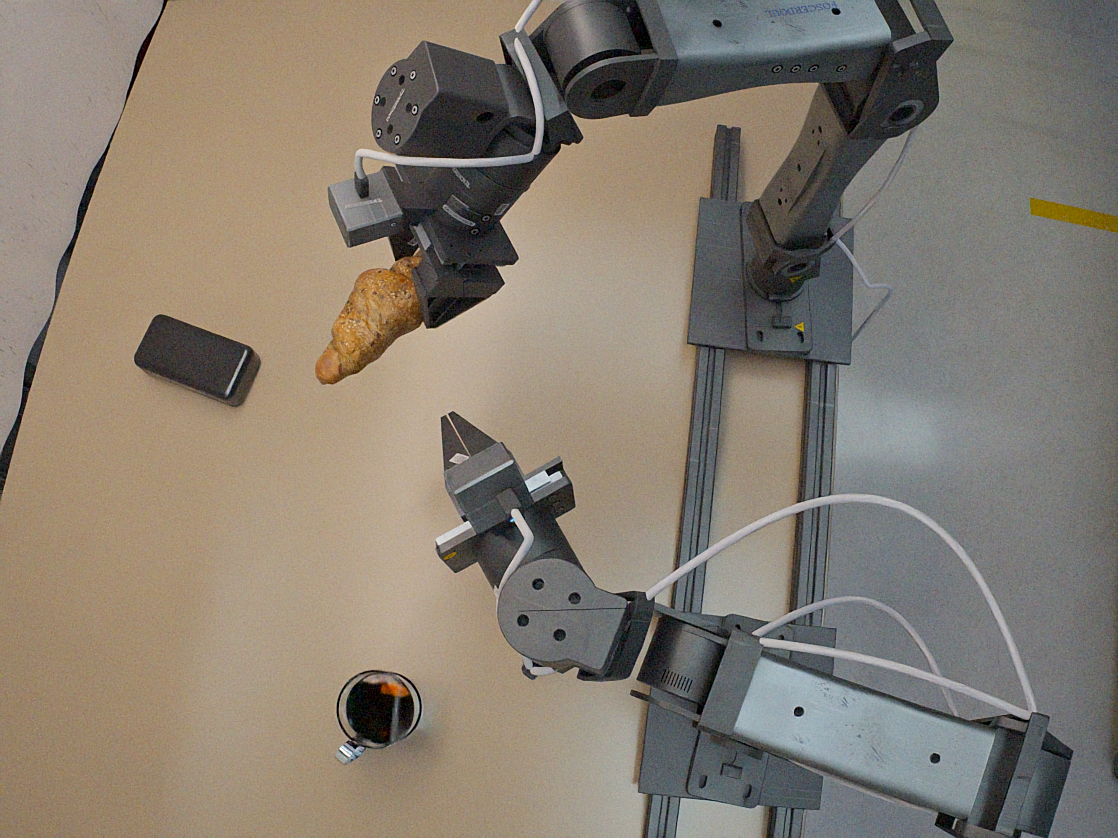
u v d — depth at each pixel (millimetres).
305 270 1061
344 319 709
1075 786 1638
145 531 970
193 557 962
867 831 1625
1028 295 1952
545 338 1036
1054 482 1825
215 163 1106
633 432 1003
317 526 973
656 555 964
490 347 1032
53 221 1030
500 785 895
